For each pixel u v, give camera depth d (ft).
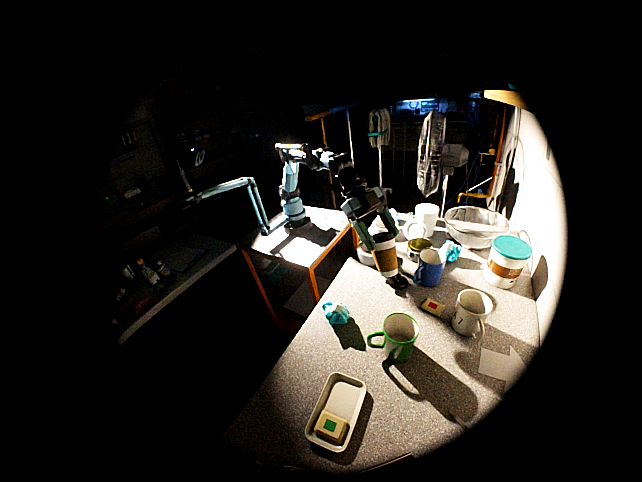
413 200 9.087
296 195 3.315
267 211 11.623
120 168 8.044
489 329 1.610
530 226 2.203
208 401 3.914
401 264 2.445
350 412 1.294
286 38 15.916
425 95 16.114
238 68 11.769
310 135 20.619
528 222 2.283
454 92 14.598
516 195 2.880
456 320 1.613
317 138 21.726
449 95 15.493
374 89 18.035
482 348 1.491
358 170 14.534
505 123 3.833
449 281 2.122
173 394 4.016
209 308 6.185
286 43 15.456
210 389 4.139
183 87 8.886
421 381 1.397
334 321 1.828
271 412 1.355
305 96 18.837
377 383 1.440
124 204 7.221
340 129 19.291
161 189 8.483
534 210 2.133
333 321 1.824
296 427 1.260
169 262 4.178
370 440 1.142
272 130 16.104
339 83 19.209
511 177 3.237
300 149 1.833
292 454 1.114
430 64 14.880
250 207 12.481
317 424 1.232
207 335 5.365
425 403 1.270
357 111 17.637
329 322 1.810
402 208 9.742
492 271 1.930
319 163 1.869
